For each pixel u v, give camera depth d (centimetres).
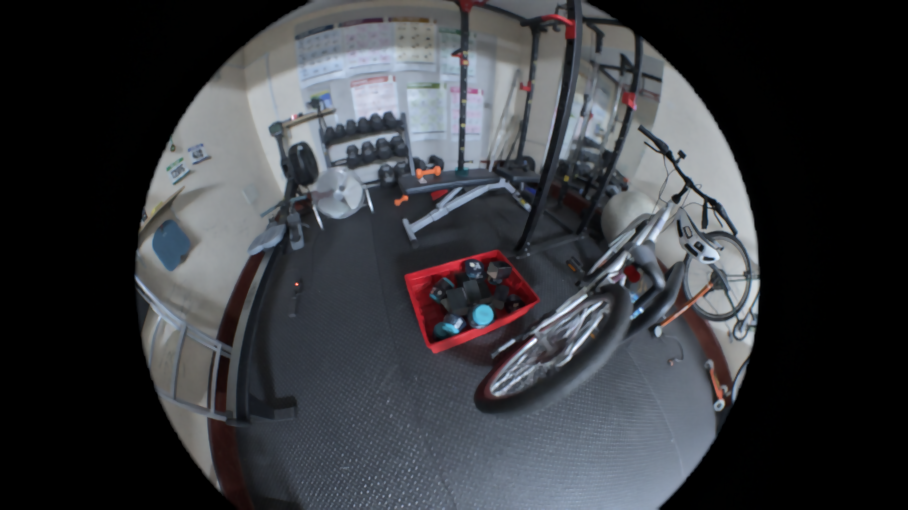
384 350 78.0
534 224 97.8
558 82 110.6
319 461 41.5
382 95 131.9
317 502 27.5
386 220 152.7
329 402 59.7
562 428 52.9
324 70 83.4
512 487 39.3
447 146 209.1
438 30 83.3
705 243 23.6
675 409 39.0
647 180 88.2
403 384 68.2
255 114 77.5
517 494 36.8
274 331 78.9
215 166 50.8
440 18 69.1
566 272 111.8
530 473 42.3
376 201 181.5
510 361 68.8
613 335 23.3
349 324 86.0
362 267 113.5
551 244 124.2
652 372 59.6
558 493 33.6
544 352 54.0
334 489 34.4
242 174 85.4
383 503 34.2
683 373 51.1
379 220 153.1
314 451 43.9
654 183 83.0
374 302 95.6
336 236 138.8
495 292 85.7
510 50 114.4
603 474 33.5
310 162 130.4
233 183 75.6
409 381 69.2
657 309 27.4
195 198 38.7
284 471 32.8
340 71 92.2
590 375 22.4
